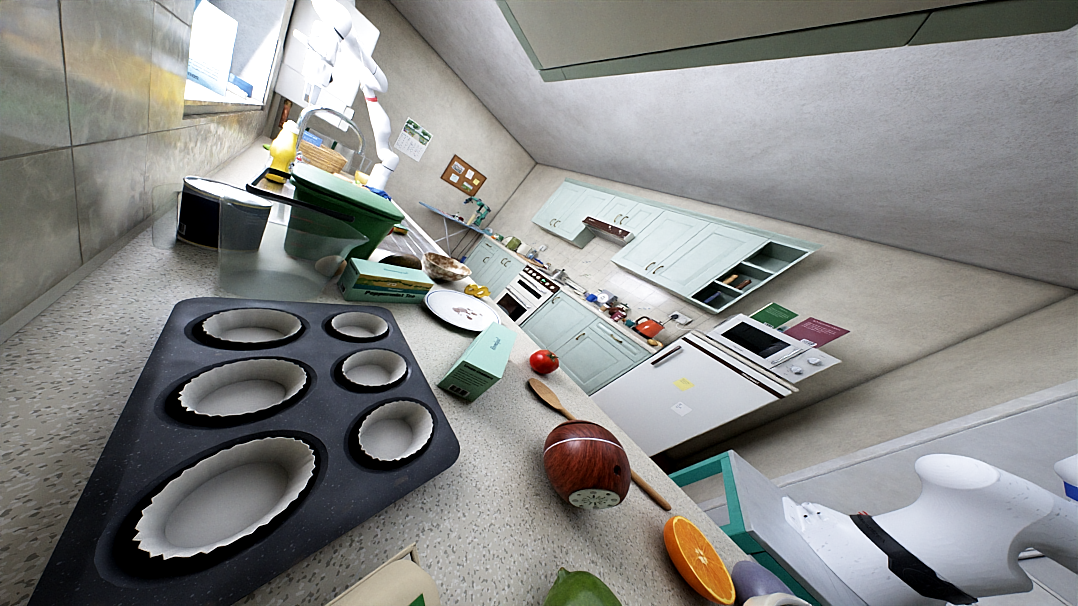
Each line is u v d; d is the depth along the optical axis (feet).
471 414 0.943
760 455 4.182
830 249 4.909
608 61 0.751
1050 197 2.605
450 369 1.076
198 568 0.347
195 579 0.336
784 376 3.719
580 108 5.537
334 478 0.508
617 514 0.873
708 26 0.529
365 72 3.315
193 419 0.525
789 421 4.587
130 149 0.738
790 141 3.582
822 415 4.184
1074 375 2.456
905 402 3.394
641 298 7.015
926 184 3.141
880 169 3.272
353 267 1.159
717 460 2.280
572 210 8.051
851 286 4.648
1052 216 2.750
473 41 5.332
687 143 4.759
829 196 4.136
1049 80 1.936
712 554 0.827
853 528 1.455
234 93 2.326
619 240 6.848
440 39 5.937
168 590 0.320
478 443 0.843
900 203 3.573
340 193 1.126
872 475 2.876
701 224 5.601
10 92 0.392
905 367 4.057
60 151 0.511
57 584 0.290
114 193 0.726
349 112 4.492
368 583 0.383
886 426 3.218
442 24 5.353
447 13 4.937
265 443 0.503
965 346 3.694
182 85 0.932
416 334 1.229
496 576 0.553
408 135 7.779
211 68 1.619
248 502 0.459
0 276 0.466
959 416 2.765
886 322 4.320
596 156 7.335
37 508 0.359
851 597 1.262
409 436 0.730
